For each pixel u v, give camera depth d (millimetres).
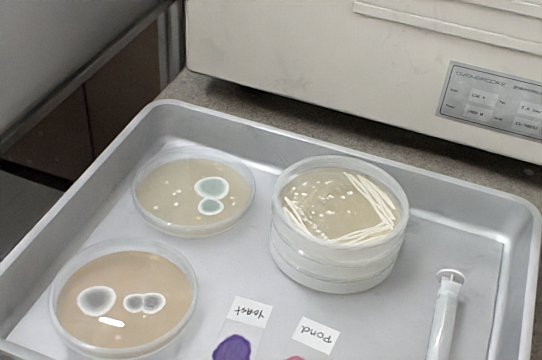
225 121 533
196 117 541
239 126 531
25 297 426
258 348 411
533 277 428
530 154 520
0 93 683
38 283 435
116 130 1511
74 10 762
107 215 487
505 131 514
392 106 537
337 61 530
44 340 405
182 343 410
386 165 504
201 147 553
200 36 561
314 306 438
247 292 443
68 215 454
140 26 951
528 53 472
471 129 524
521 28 463
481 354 419
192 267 456
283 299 441
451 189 495
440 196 502
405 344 421
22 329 410
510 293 453
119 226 479
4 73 680
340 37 516
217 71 577
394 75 519
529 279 427
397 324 432
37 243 428
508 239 495
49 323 414
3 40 664
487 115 512
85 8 781
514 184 551
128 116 1471
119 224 481
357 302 443
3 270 403
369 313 437
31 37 703
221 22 546
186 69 645
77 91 1480
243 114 597
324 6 505
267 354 408
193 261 460
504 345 419
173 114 547
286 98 620
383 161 505
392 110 539
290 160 531
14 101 708
